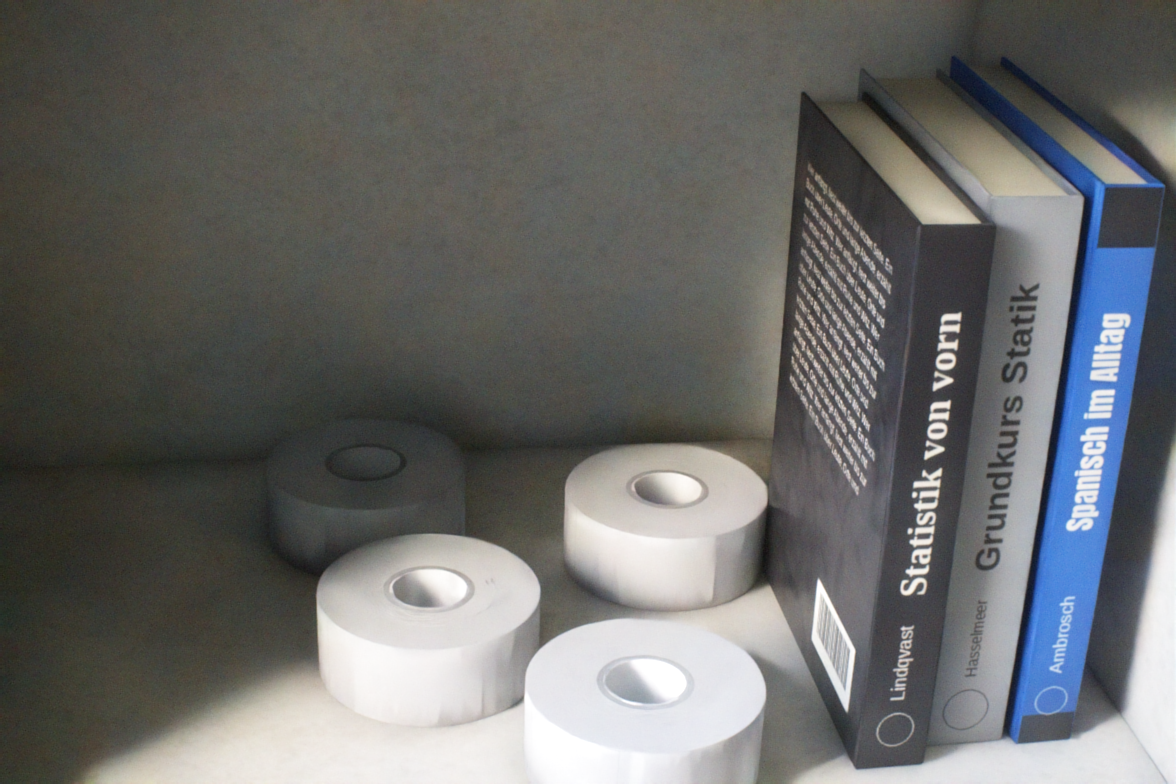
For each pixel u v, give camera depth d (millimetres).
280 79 927
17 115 912
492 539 945
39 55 902
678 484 934
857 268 758
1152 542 793
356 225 966
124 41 906
